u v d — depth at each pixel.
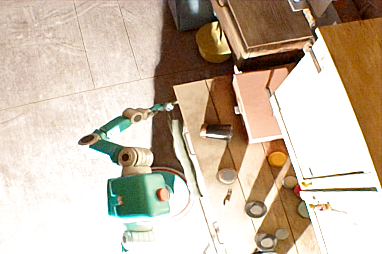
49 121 2.769
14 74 2.843
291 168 1.815
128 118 1.575
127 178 1.135
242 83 1.754
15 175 2.695
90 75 2.833
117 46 2.875
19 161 2.715
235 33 1.778
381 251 0.885
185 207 2.522
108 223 2.626
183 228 2.616
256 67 1.980
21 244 2.599
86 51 2.870
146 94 2.800
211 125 1.791
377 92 0.817
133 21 2.913
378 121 0.805
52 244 2.599
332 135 1.013
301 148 1.322
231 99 1.882
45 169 2.702
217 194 1.795
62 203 2.655
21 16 2.939
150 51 2.864
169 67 2.838
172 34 2.888
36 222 2.630
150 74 2.829
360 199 0.900
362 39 0.842
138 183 1.116
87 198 2.661
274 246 1.630
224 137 1.777
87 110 2.782
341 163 1.007
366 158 0.834
